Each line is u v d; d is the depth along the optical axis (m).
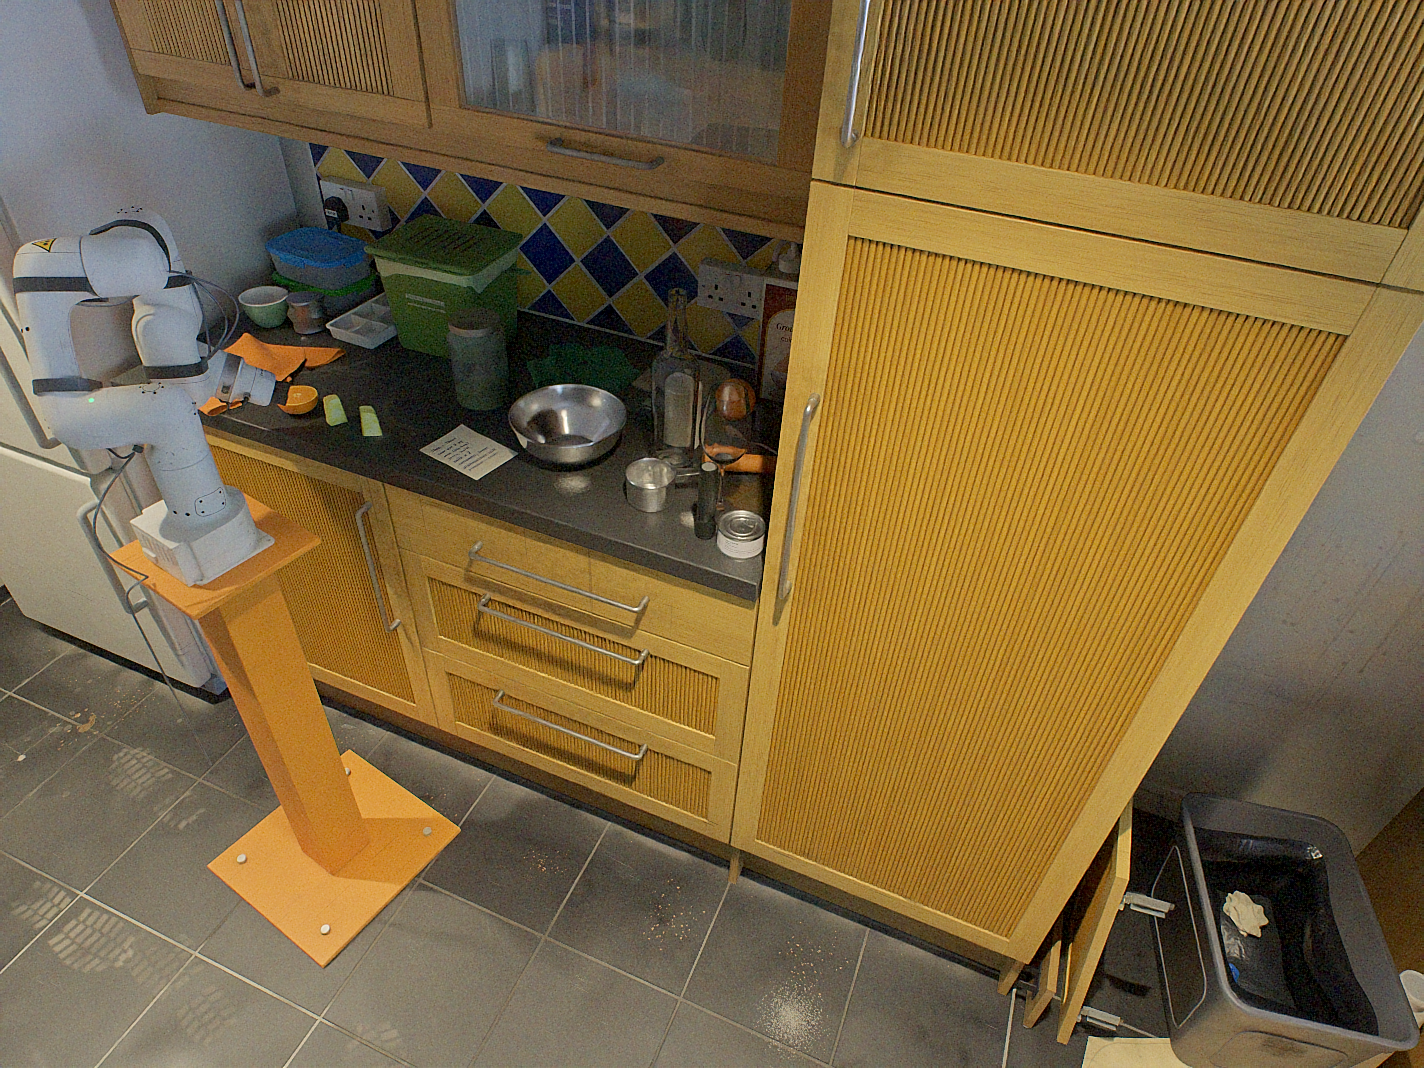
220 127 1.782
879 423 1.103
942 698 1.336
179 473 1.243
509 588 1.582
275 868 1.882
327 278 1.828
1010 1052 1.693
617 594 1.477
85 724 2.151
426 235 1.723
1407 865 1.777
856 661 1.362
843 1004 1.744
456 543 1.564
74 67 1.498
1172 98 0.793
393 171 1.883
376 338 1.795
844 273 1.006
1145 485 1.015
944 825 1.510
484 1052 1.644
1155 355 0.930
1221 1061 1.635
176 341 1.300
